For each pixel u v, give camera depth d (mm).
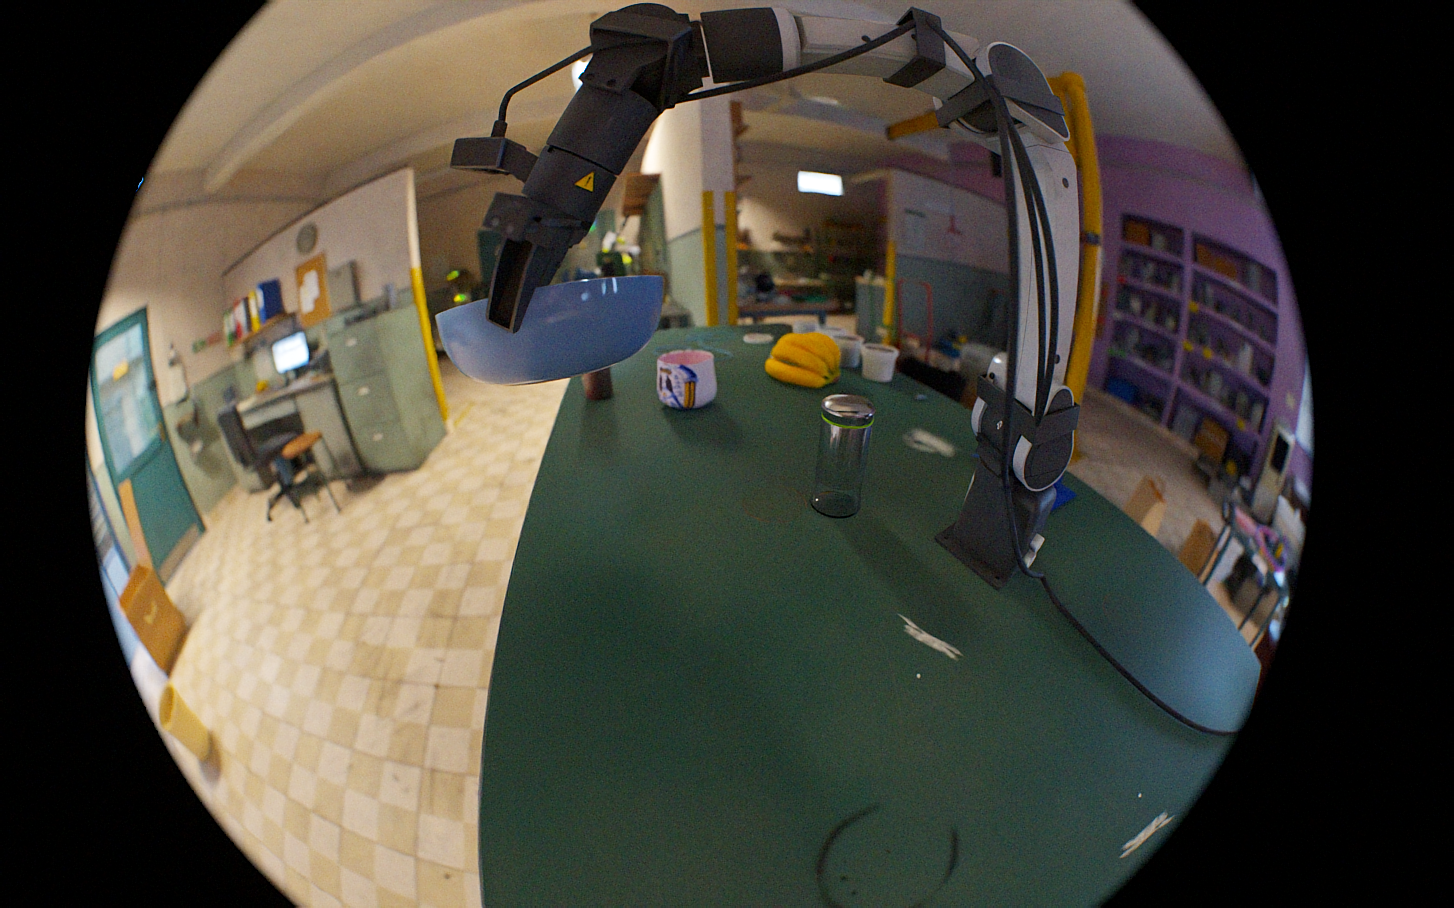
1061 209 153
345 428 1830
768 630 264
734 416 624
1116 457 1752
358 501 1773
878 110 3512
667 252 2334
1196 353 1432
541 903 78
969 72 123
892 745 166
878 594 283
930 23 103
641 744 185
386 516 1656
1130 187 1505
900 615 259
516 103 2988
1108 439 2008
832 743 177
